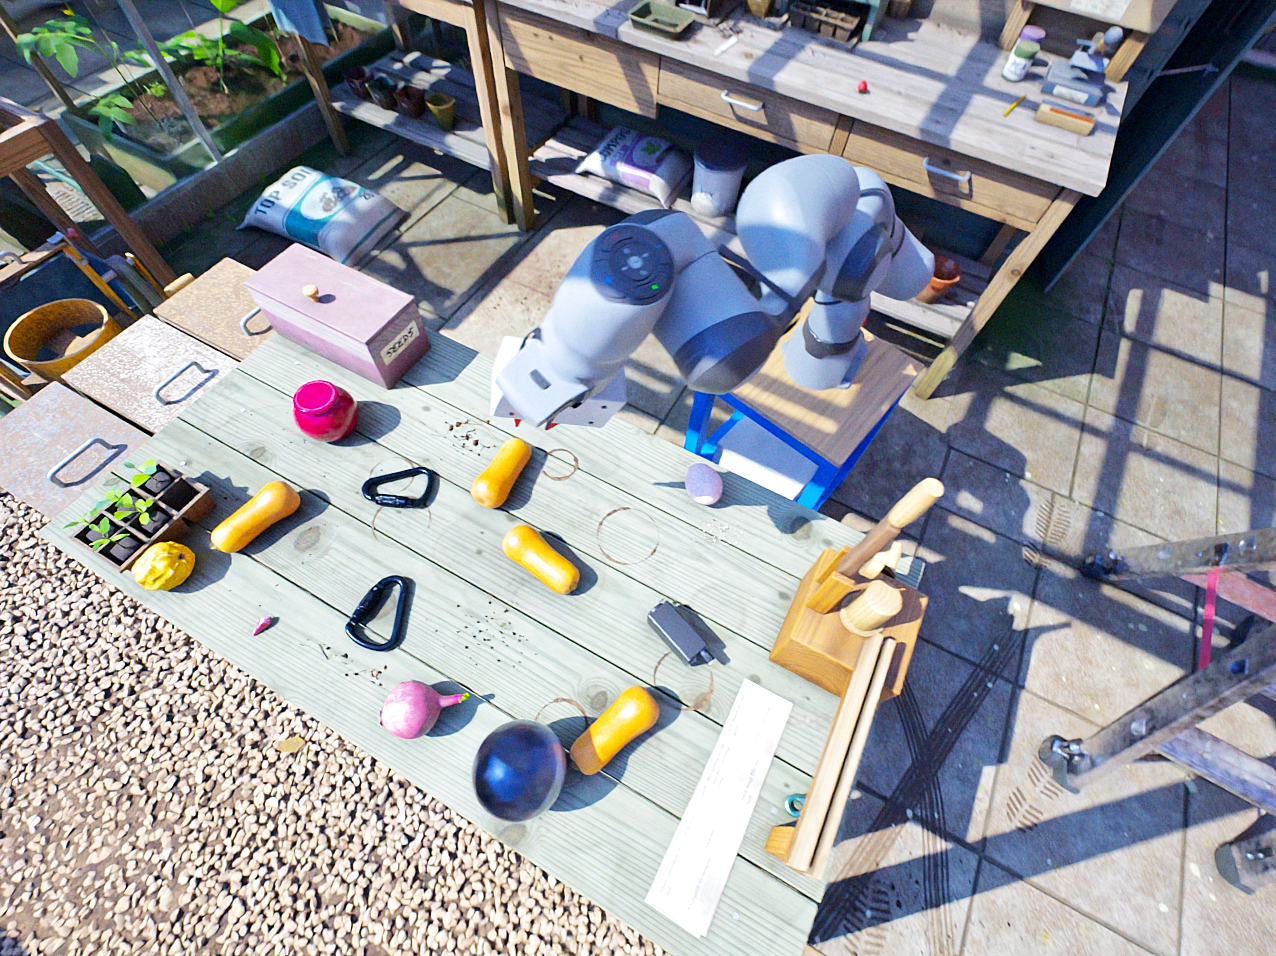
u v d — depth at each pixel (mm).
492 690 842
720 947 709
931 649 1680
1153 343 2349
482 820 761
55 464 1044
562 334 521
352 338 994
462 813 764
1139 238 2684
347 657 853
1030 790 1510
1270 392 2251
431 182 2608
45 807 1377
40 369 1310
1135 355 2310
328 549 934
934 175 1566
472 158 2335
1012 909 1379
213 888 1321
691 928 717
